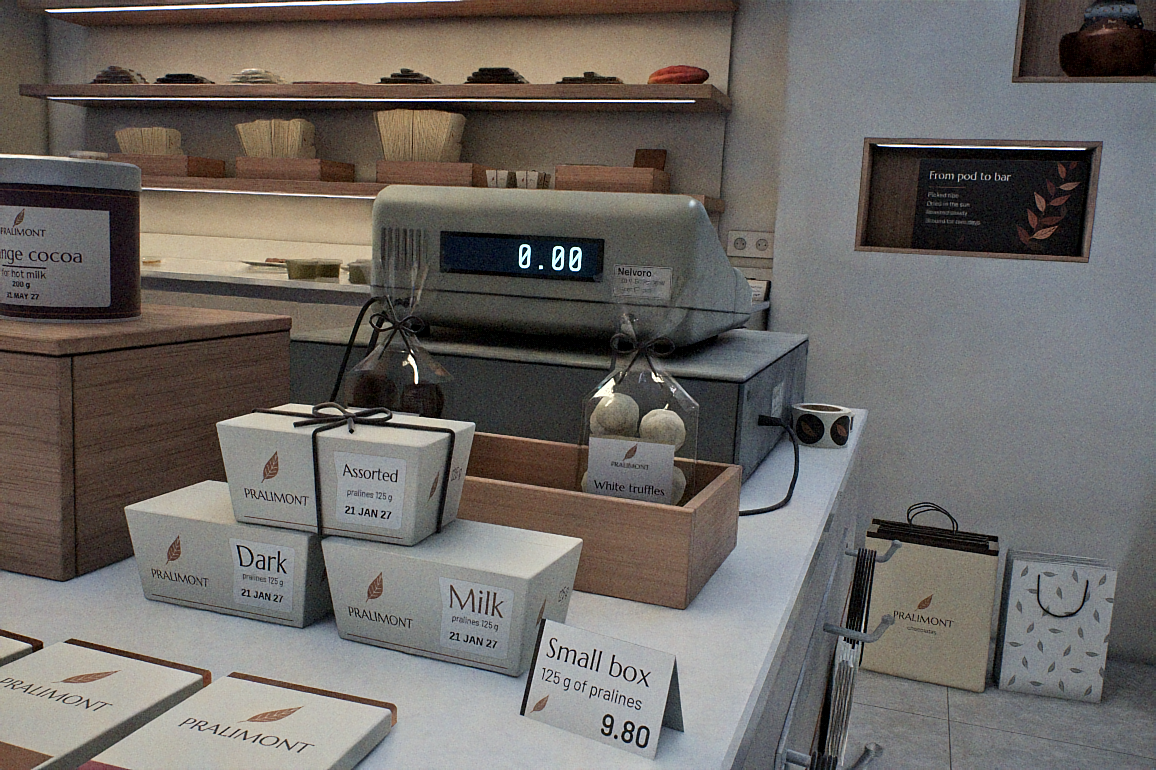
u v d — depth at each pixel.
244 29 3.748
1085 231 2.708
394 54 3.560
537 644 0.419
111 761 0.345
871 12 2.808
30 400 0.528
